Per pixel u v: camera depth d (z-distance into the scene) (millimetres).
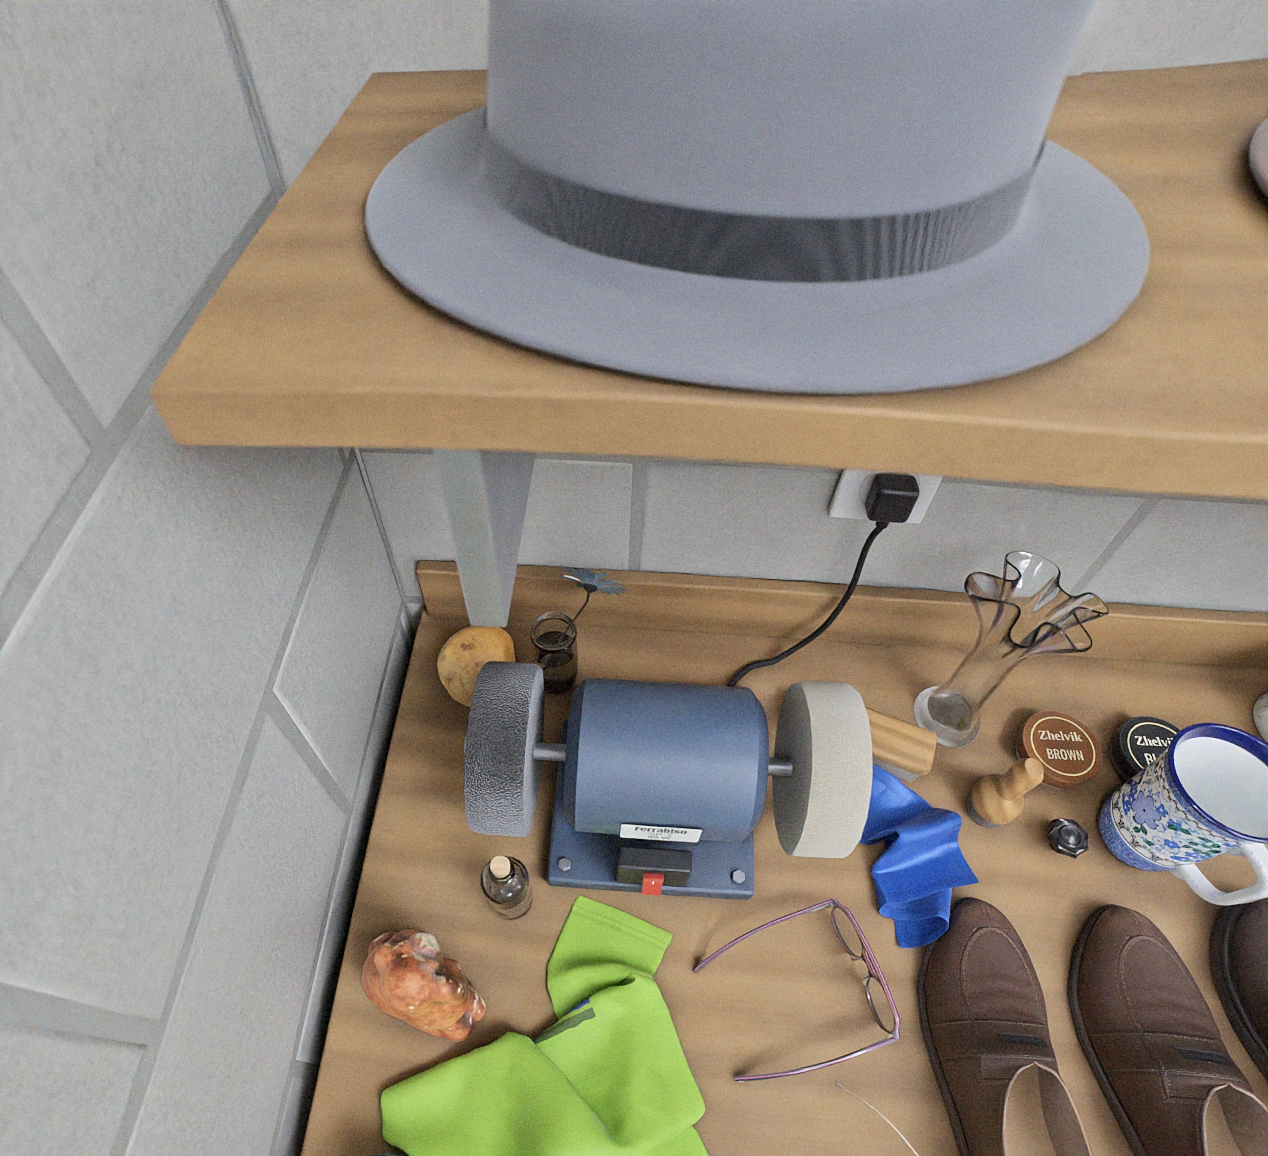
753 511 674
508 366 232
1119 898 628
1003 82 194
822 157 200
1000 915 594
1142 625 713
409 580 813
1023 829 668
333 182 316
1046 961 602
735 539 707
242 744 483
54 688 306
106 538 335
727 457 237
